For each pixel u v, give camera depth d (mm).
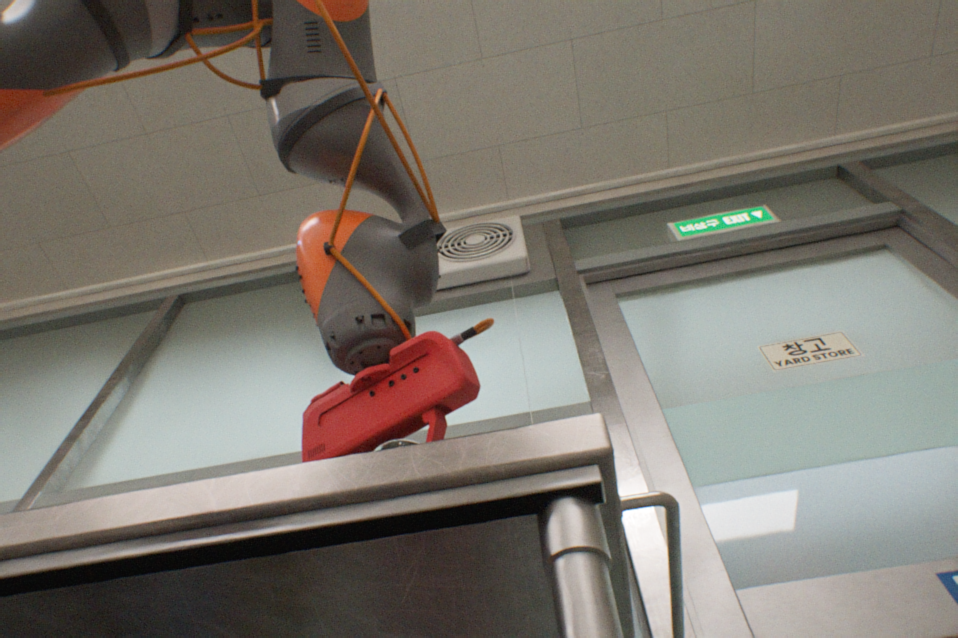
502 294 1997
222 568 539
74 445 1750
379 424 629
